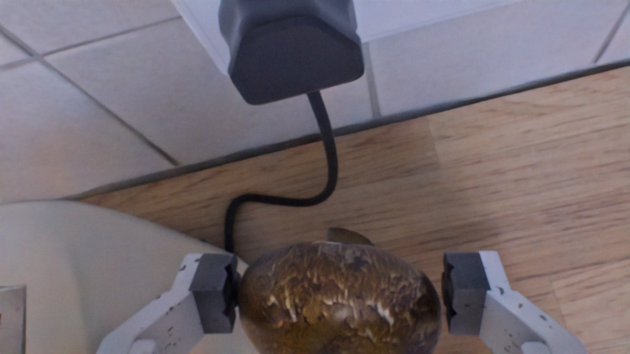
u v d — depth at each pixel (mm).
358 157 347
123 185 398
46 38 217
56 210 162
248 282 136
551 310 294
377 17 191
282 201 337
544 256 305
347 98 318
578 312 291
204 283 136
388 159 343
